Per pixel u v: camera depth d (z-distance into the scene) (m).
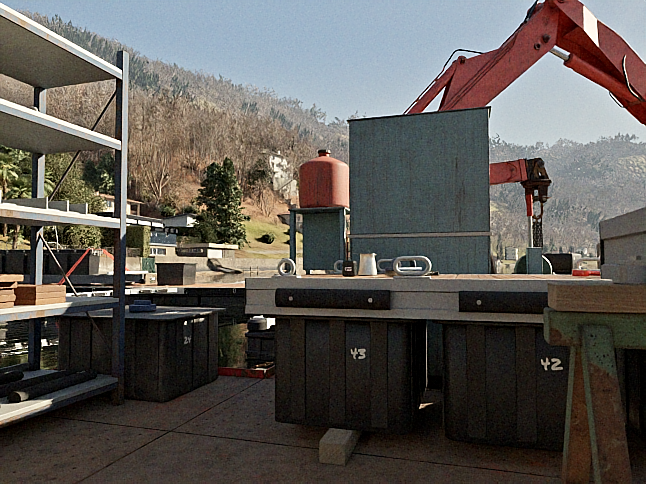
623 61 5.539
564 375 1.457
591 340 0.761
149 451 1.646
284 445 1.699
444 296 1.515
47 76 2.260
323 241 2.822
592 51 5.744
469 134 2.443
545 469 1.496
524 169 5.192
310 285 1.644
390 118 2.569
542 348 1.478
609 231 1.003
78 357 2.376
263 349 6.112
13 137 2.089
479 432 1.518
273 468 1.507
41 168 2.389
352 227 2.610
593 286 0.768
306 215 2.860
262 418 1.996
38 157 2.374
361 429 1.638
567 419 0.908
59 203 1.950
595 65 5.789
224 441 1.737
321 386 1.687
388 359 1.620
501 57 5.133
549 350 1.472
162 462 1.554
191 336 2.432
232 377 2.726
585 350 0.759
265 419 1.983
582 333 0.778
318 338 1.697
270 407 2.150
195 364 2.453
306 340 1.710
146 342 2.260
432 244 2.478
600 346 0.753
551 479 1.426
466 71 5.065
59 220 1.879
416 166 2.518
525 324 1.462
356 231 2.603
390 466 1.520
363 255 1.999
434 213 2.481
